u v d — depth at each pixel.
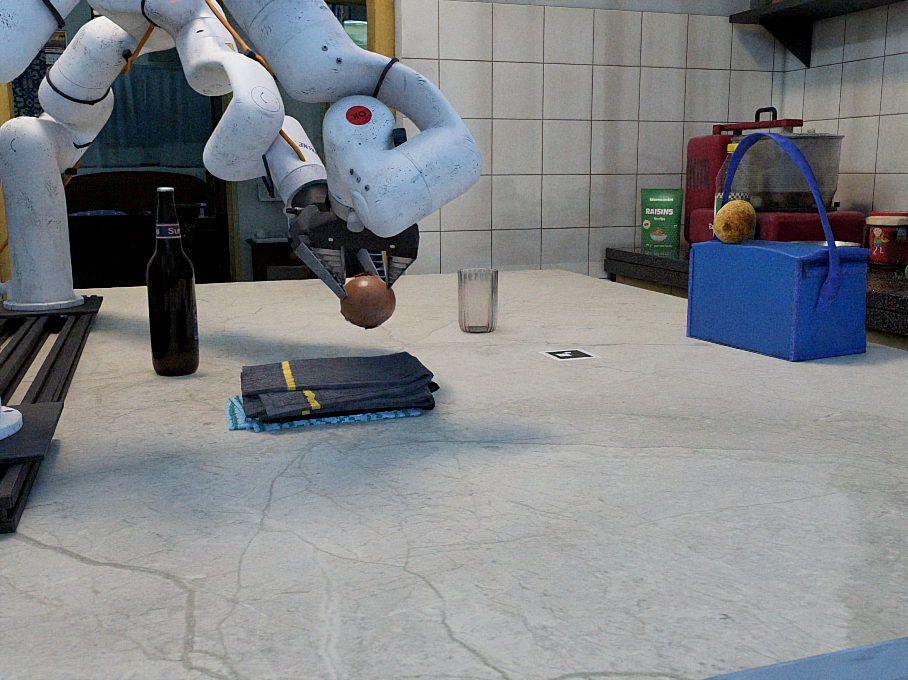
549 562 0.606
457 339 1.412
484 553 0.621
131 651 0.496
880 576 0.583
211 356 1.290
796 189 2.188
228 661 0.485
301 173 1.260
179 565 0.604
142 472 0.792
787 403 1.016
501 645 0.500
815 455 0.831
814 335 1.240
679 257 2.314
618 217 2.614
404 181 0.869
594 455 0.834
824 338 1.251
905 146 2.297
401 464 0.811
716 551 0.622
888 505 0.706
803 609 0.540
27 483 0.732
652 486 0.751
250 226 5.268
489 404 1.018
